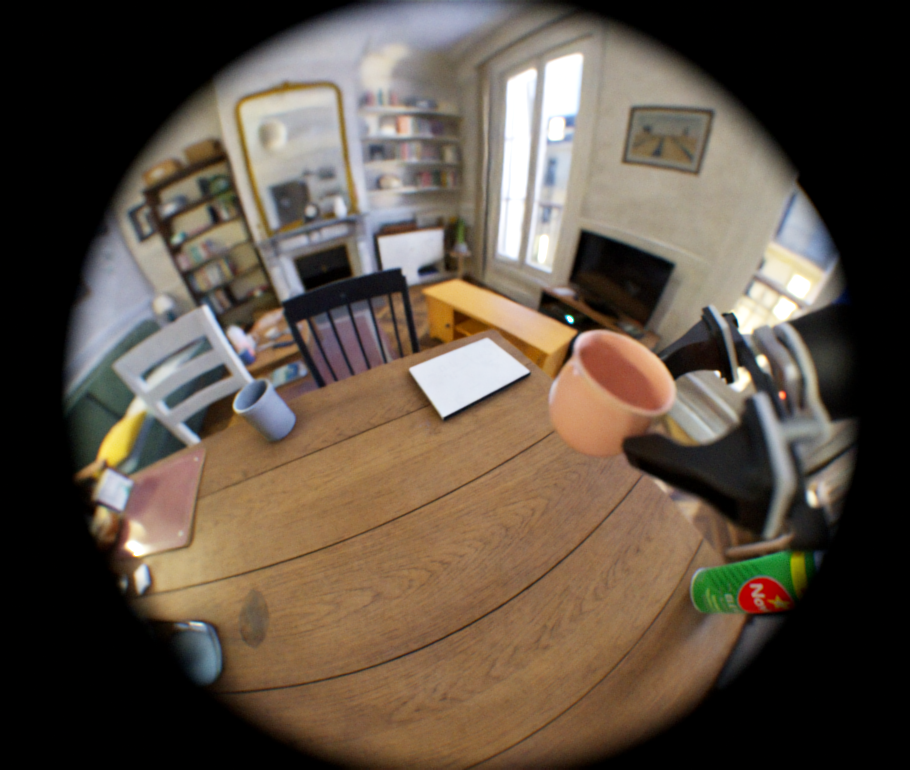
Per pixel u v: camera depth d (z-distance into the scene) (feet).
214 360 1.476
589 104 2.332
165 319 4.247
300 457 1.013
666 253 3.023
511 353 1.641
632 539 0.719
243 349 3.134
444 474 0.994
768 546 1.155
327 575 0.637
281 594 0.538
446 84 4.272
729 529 2.104
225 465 0.906
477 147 5.292
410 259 8.077
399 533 0.796
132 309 2.657
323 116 3.276
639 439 0.319
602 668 0.370
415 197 7.477
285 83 1.933
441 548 0.761
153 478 0.692
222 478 0.847
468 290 5.097
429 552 0.748
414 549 0.753
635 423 0.335
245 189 3.587
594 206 3.878
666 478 0.267
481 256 8.154
